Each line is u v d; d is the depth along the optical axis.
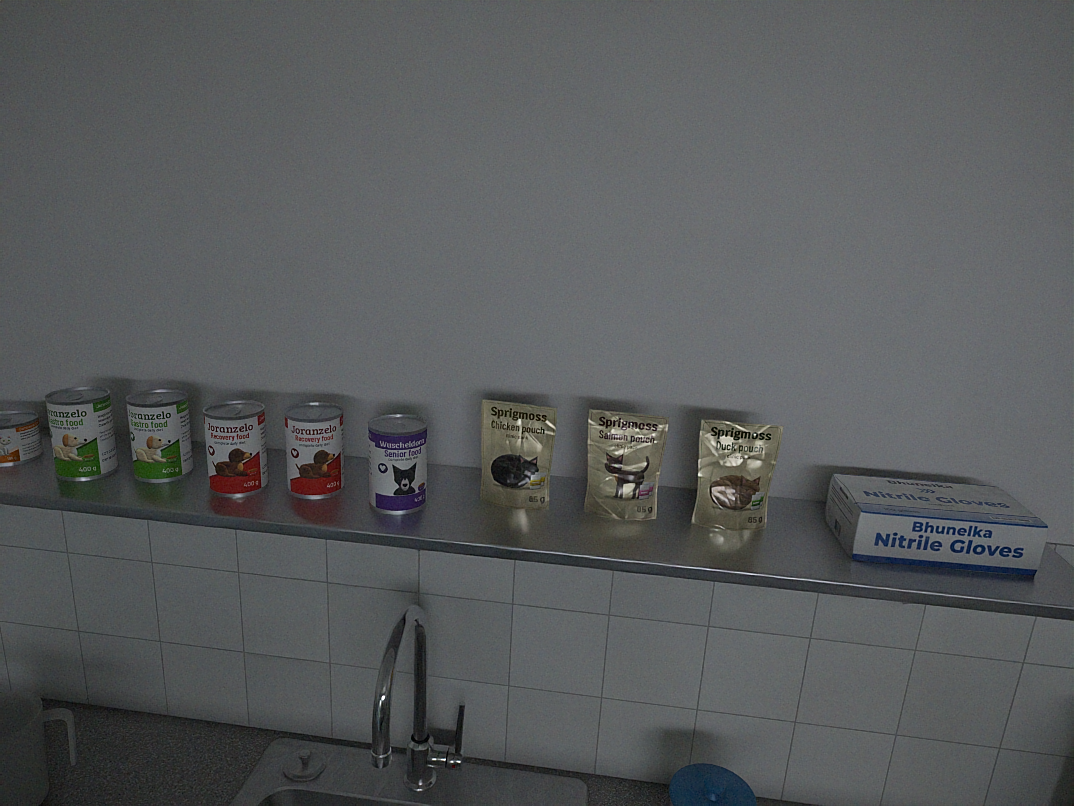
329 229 1.057
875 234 0.968
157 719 1.320
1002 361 0.991
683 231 0.997
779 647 1.140
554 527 0.947
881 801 1.193
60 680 1.338
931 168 0.938
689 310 1.025
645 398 1.067
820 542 0.945
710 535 0.948
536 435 0.970
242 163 1.046
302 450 0.972
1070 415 0.999
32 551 1.267
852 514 0.906
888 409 1.028
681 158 0.972
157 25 1.009
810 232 0.977
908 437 1.035
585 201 1.002
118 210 1.088
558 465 1.112
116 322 1.138
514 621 1.186
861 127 0.935
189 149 1.050
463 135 0.998
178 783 1.187
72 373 1.172
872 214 0.961
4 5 1.027
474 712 1.244
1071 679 1.095
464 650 1.213
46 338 1.161
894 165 0.942
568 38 0.949
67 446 0.993
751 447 0.941
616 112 0.966
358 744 1.287
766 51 0.925
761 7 0.912
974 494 0.949
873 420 1.034
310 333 1.103
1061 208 0.932
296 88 1.009
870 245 0.972
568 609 1.168
